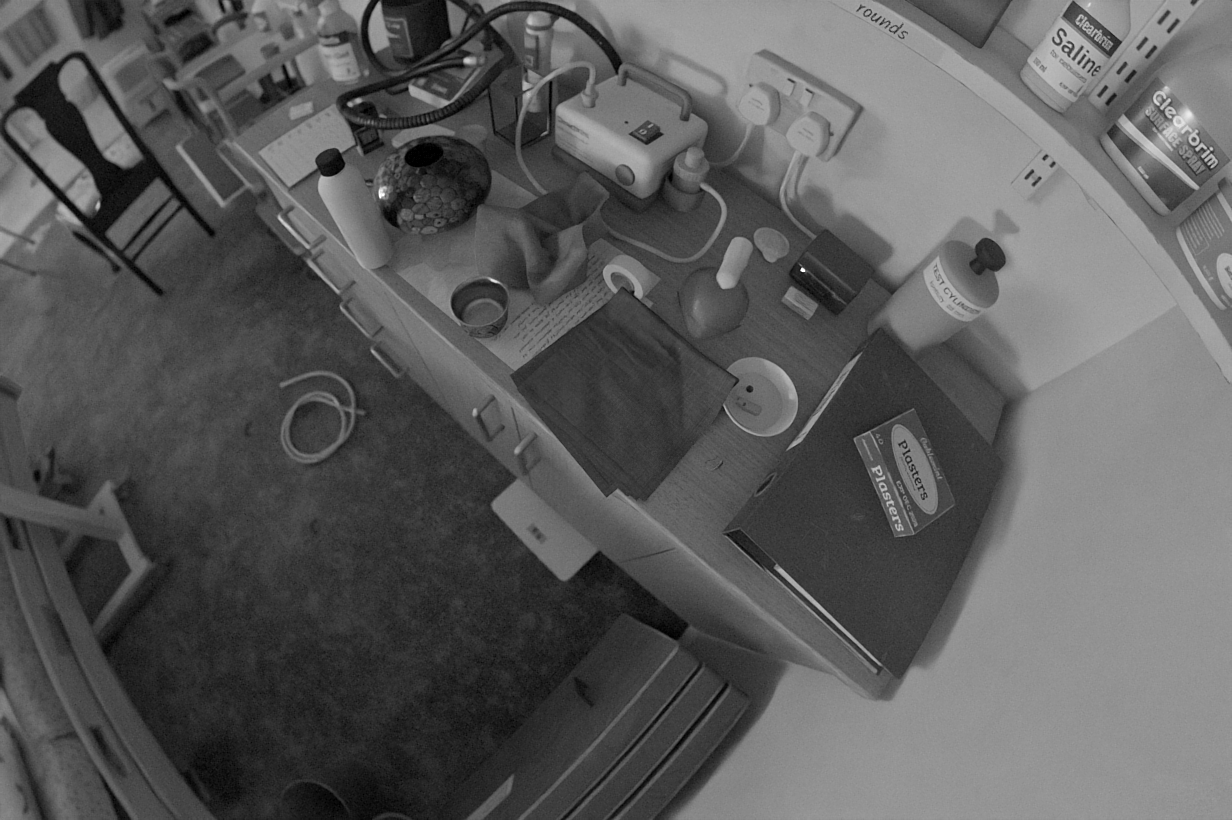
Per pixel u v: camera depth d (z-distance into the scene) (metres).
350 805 0.783
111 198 1.116
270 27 0.941
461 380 0.725
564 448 0.487
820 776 0.392
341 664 1.093
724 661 0.868
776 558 0.402
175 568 1.129
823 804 0.351
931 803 0.246
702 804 0.518
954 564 0.412
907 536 0.419
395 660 1.114
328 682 1.070
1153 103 0.135
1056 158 0.190
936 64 0.212
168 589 1.101
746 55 0.498
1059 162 0.190
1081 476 0.335
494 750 1.043
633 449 0.480
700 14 0.489
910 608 0.393
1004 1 0.169
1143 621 0.177
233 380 1.377
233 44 0.956
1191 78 0.103
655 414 0.495
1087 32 0.136
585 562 1.229
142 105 1.813
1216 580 0.129
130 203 1.204
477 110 0.678
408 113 0.672
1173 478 0.209
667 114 0.554
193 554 1.154
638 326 0.531
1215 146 0.108
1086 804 0.128
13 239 1.608
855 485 0.433
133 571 1.015
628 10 0.548
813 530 0.414
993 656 0.311
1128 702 0.150
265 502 1.240
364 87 0.613
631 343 0.525
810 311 0.551
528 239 0.507
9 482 0.732
